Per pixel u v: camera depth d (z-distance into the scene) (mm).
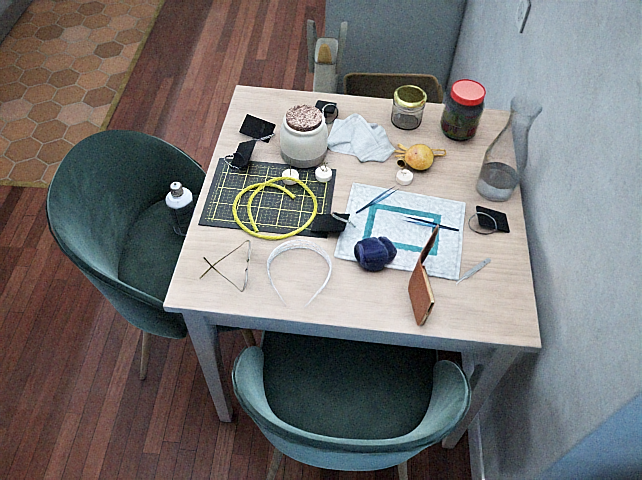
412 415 1319
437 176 1409
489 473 1550
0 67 2848
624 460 1087
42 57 2907
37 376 1843
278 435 1017
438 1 2303
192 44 3004
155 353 1905
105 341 1927
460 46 2376
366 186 1376
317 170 1386
